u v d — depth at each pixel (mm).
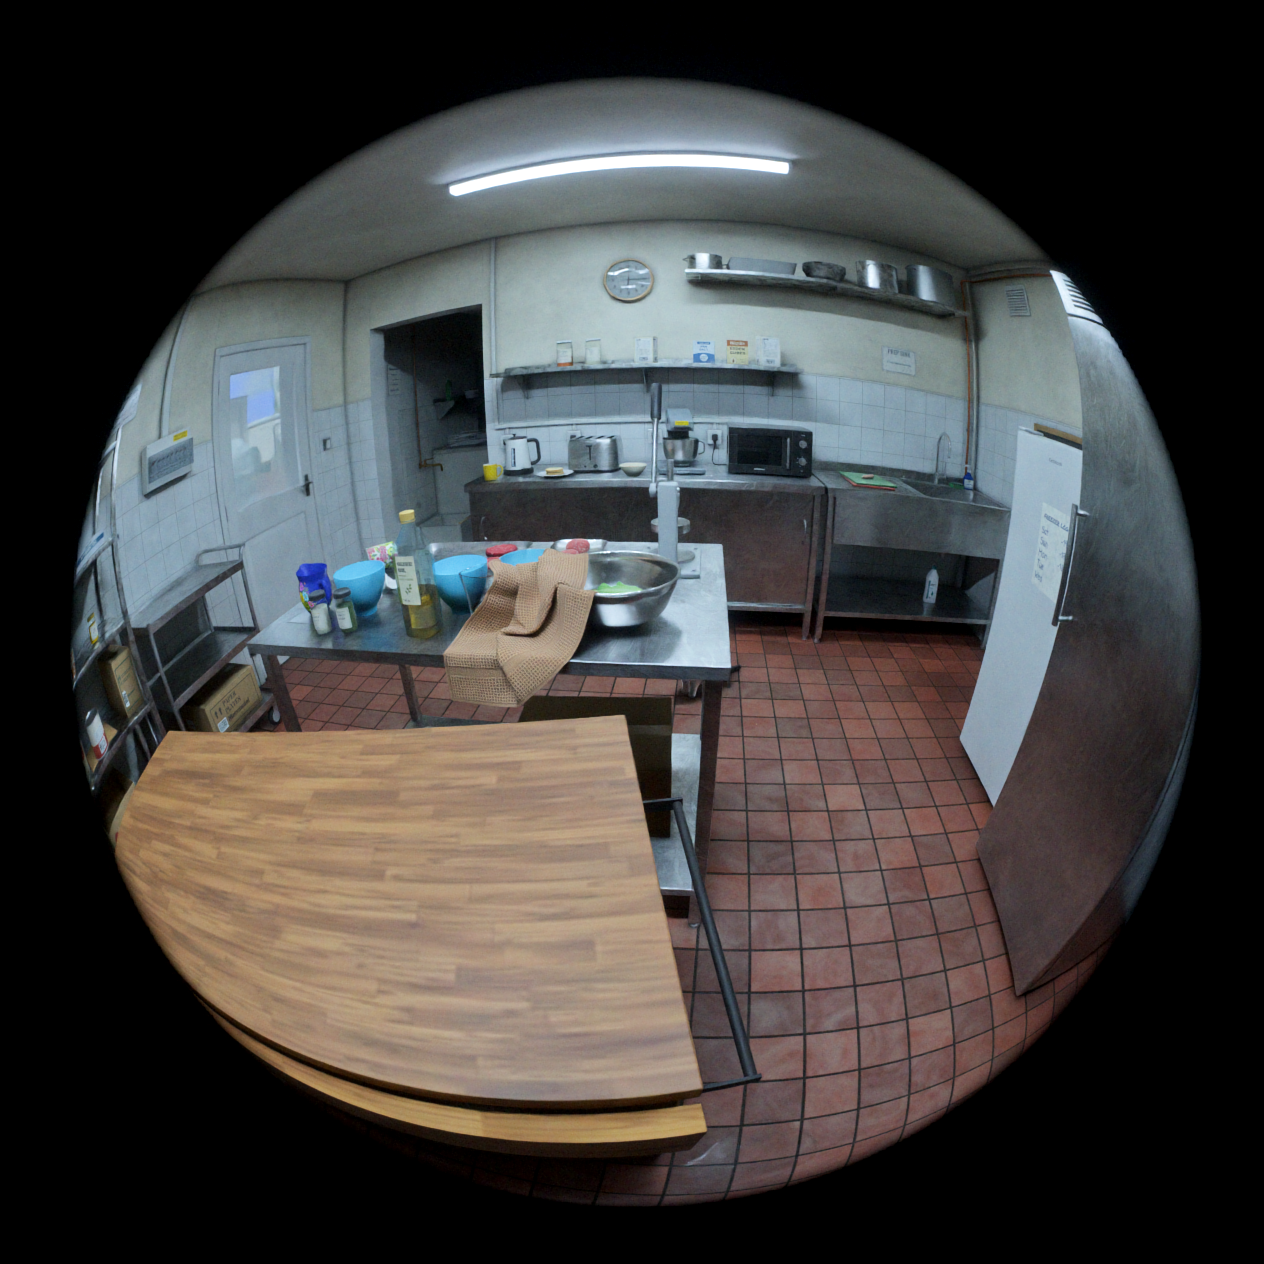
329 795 671
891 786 1950
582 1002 424
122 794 1330
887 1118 710
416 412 4357
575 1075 348
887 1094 807
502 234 2631
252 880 502
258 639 1173
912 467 3073
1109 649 897
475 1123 306
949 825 1712
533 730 826
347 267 2483
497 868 579
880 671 2750
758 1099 902
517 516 2975
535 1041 380
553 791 703
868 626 3246
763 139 1199
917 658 2866
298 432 2837
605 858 597
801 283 2503
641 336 2952
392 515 3808
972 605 3040
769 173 1611
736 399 3060
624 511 2896
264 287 1968
